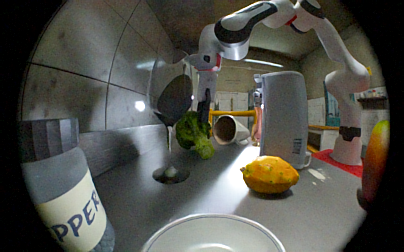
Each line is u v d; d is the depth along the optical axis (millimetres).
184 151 366
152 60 350
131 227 64
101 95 166
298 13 148
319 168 160
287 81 195
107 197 94
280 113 212
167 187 156
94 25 81
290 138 195
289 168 117
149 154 307
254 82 2377
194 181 182
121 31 163
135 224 70
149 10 226
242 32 185
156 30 319
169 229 59
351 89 122
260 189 126
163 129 453
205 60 272
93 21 72
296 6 130
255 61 2277
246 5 965
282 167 120
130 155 244
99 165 142
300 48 1565
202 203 124
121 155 211
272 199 116
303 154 173
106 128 189
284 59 2207
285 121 204
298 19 173
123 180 149
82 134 110
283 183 109
